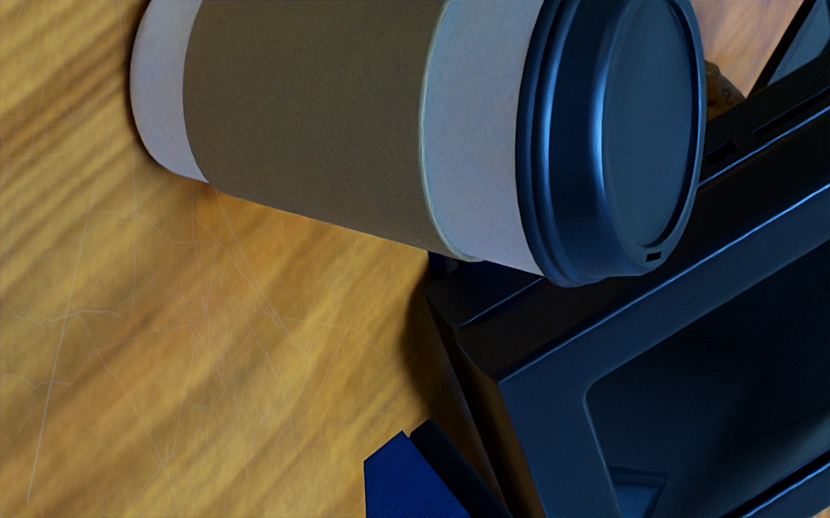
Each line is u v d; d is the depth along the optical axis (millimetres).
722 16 777
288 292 530
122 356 470
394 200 428
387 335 578
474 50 412
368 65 422
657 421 606
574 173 406
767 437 636
